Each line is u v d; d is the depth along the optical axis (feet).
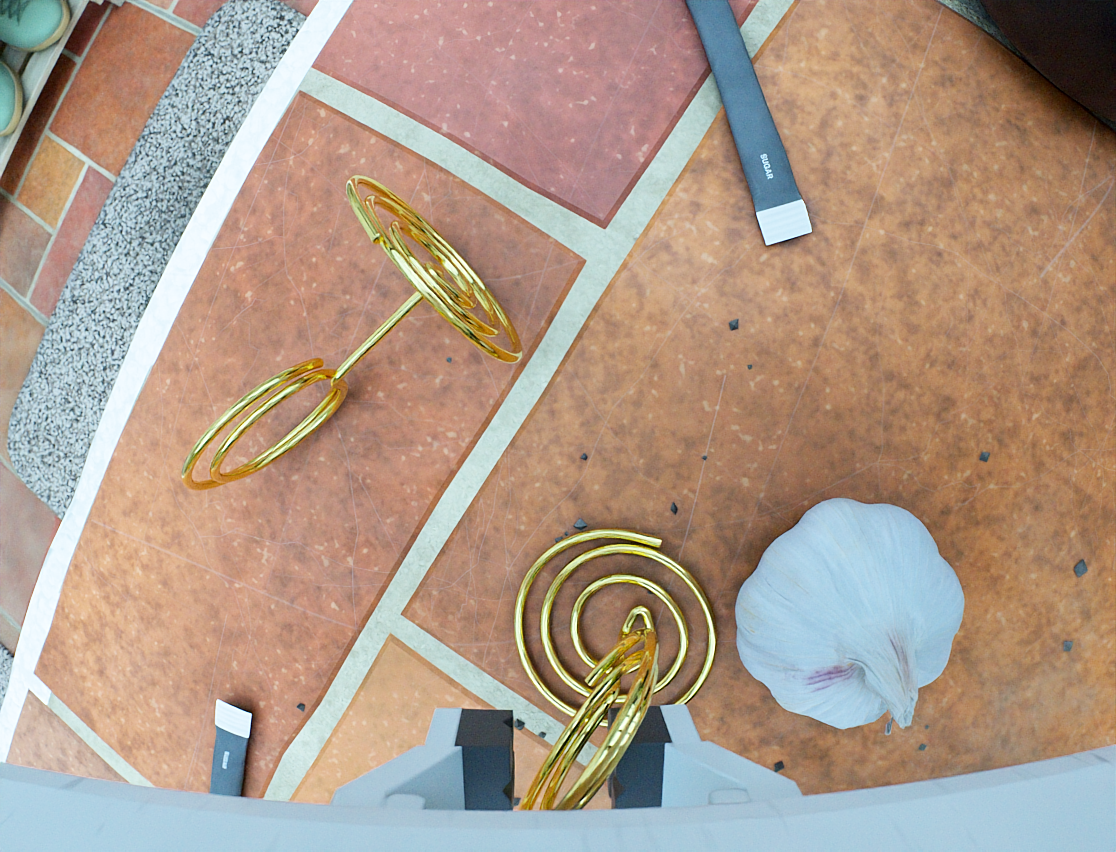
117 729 0.723
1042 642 0.557
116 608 0.705
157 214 2.836
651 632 0.416
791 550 0.493
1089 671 0.551
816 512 0.506
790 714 0.600
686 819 0.271
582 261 0.595
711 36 0.538
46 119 2.926
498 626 0.635
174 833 0.250
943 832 0.242
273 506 0.660
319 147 0.620
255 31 2.690
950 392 0.554
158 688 0.706
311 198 0.626
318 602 0.662
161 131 2.798
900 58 0.532
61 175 2.933
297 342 0.641
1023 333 0.538
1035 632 0.557
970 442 0.554
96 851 0.231
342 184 0.620
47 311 3.006
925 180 0.540
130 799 0.268
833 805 0.271
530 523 0.621
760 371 0.579
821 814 0.265
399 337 0.625
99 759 0.736
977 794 0.262
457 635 0.642
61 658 0.728
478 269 0.608
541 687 0.622
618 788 0.400
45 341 2.996
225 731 0.672
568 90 0.581
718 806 0.281
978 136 0.528
